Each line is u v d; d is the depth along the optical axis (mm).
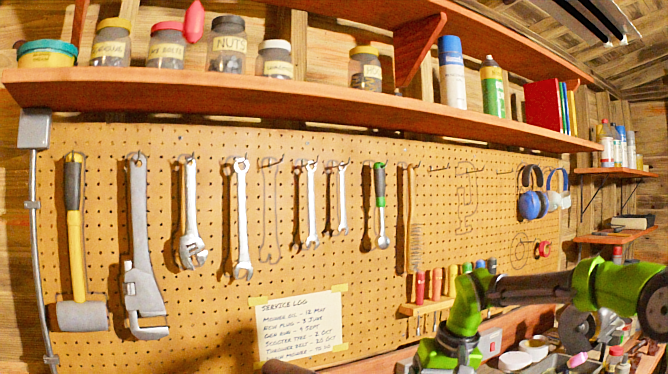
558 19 982
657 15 1308
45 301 620
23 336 671
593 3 860
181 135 777
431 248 1116
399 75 1065
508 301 488
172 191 768
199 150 797
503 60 1254
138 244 685
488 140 1227
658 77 1909
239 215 795
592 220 1788
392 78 1209
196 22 365
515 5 1467
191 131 788
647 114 2061
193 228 747
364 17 983
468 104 1383
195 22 364
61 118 743
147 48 845
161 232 756
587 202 1798
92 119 783
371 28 1168
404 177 1065
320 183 938
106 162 698
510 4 1313
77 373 642
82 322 600
